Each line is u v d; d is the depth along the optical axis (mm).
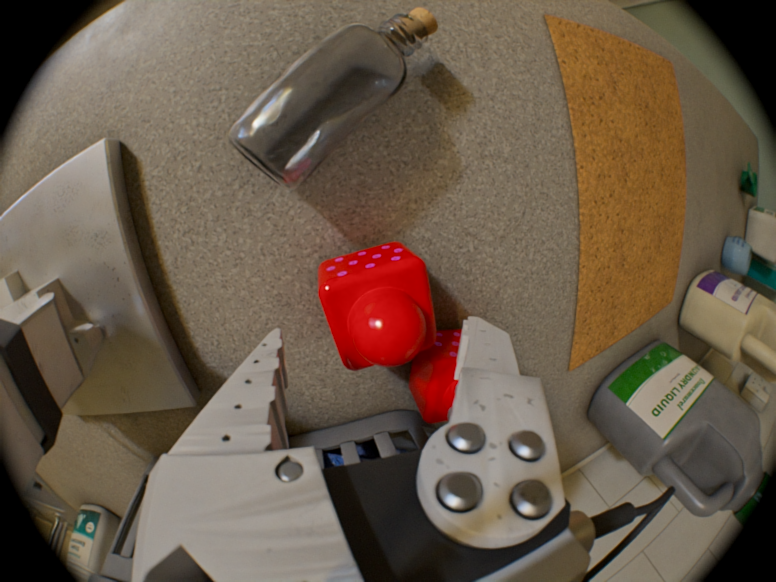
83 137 82
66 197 81
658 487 271
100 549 134
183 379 142
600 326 227
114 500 187
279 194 130
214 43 88
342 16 98
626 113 148
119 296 112
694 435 161
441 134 136
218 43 89
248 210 129
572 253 187
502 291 184
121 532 96
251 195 126
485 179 151
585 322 218
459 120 134
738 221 289
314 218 139
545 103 138
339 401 188
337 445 175
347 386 185
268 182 126
